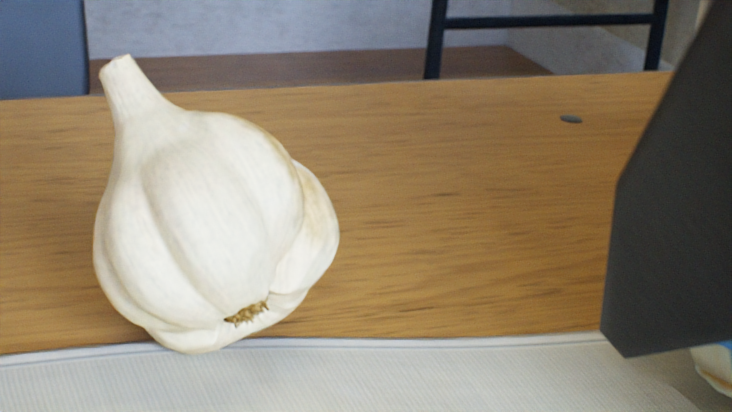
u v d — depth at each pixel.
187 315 0.393
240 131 0.403
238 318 0.406
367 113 0.621
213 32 3.164
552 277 0.497
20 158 0.543
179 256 0.386
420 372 0.428
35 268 0.466
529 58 3.375
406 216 0.530
